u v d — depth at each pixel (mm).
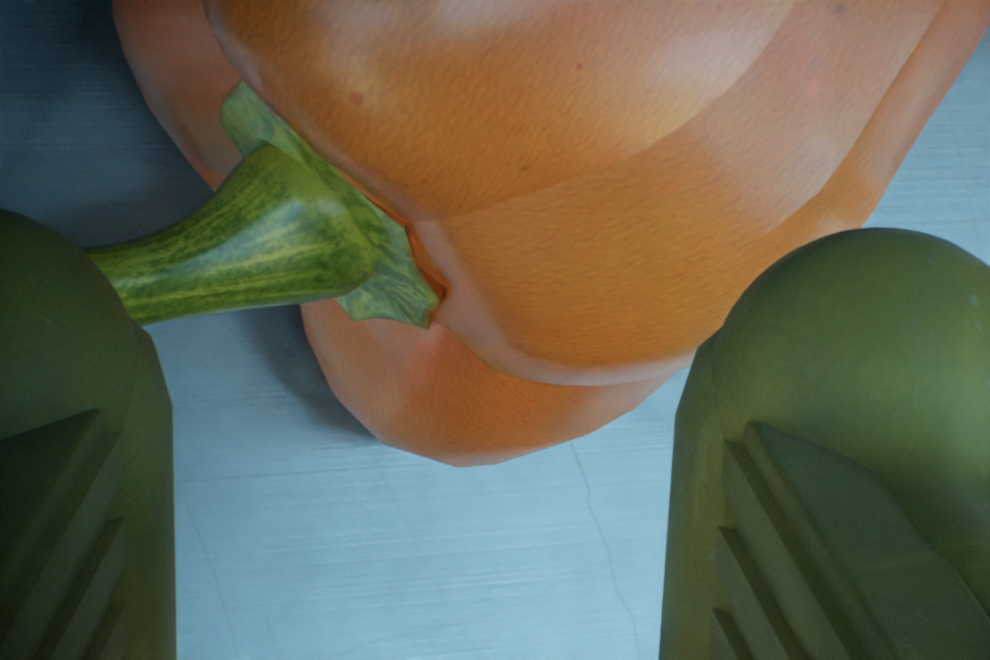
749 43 216
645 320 222
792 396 132
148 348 136
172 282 227
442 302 231
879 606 116
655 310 221
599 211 215
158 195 266
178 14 223
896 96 225
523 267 217
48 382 128
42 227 133
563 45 206
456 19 202
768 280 136
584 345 224
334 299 247
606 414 251
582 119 210
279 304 233
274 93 207
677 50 211
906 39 224
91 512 127
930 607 116
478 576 275
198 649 263
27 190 261
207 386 266
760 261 222
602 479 280
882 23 222
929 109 231
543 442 250
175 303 229
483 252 216
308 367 270
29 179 261
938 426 130
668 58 211
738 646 136
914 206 296
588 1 206
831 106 221
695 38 212
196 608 264
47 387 128
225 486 266
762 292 136
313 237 226
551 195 213
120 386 132
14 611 114
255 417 267
